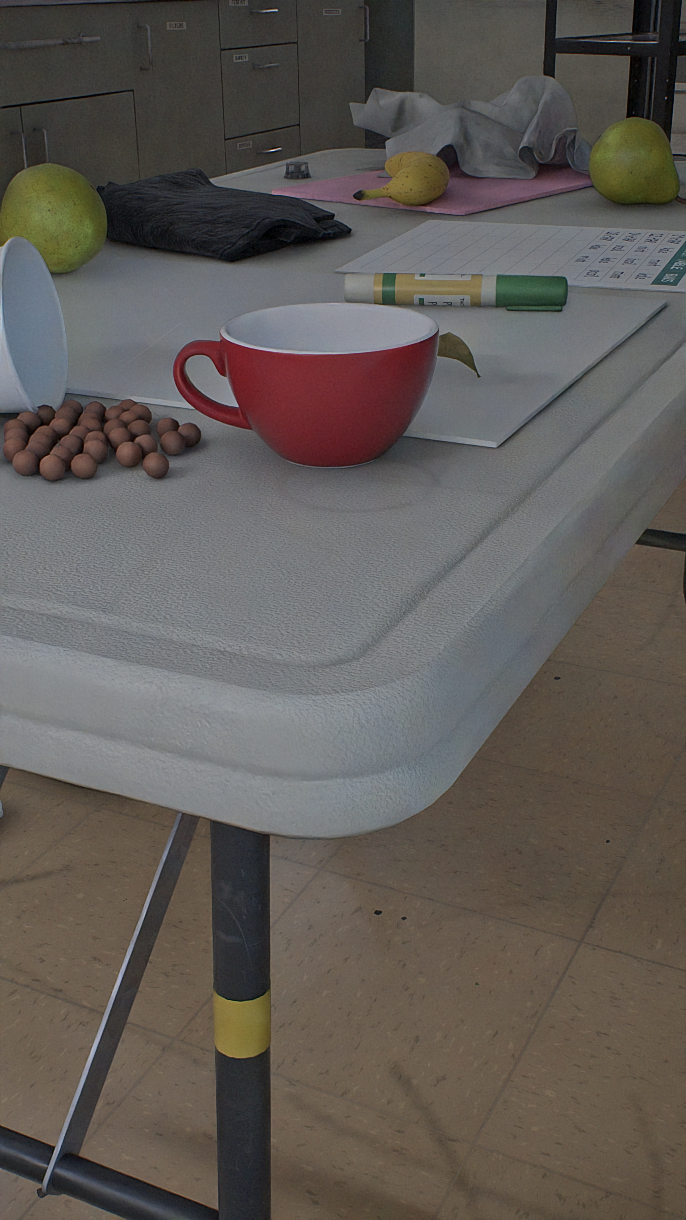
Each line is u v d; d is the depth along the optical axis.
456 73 6.676
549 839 1.621
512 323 0.774
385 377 0.527
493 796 1.707
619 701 1.924
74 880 1.560
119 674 0.402
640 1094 1.252
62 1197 1.155
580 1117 1.228
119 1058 1.303
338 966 1.419
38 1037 1.330
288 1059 1.298
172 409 0.640
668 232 1.041
